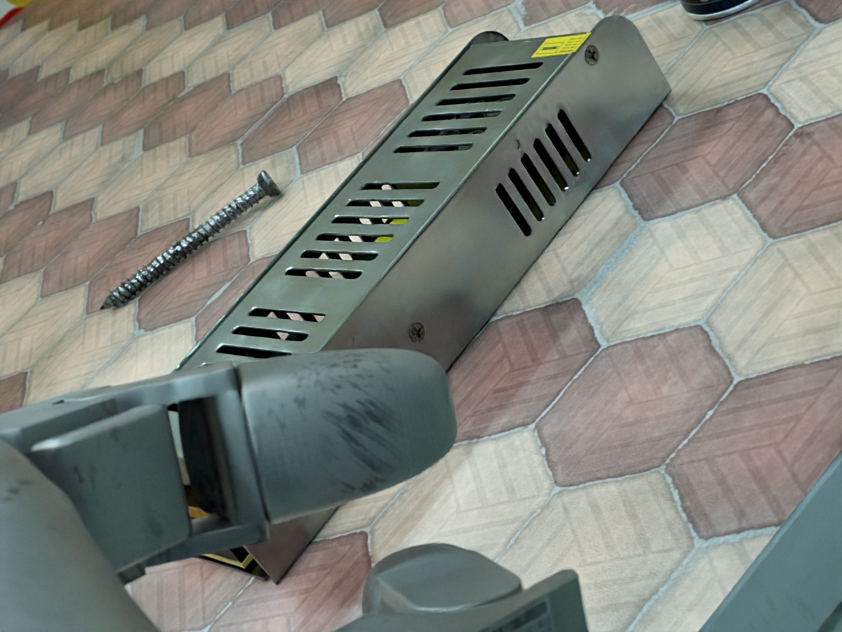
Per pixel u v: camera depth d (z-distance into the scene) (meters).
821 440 0.354
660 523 0.362
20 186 0.807
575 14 0.597
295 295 0.463
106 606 0.156
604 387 0.412
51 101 0.894
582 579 0.362
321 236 0.485
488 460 0.416
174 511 0.232
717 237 0.435
